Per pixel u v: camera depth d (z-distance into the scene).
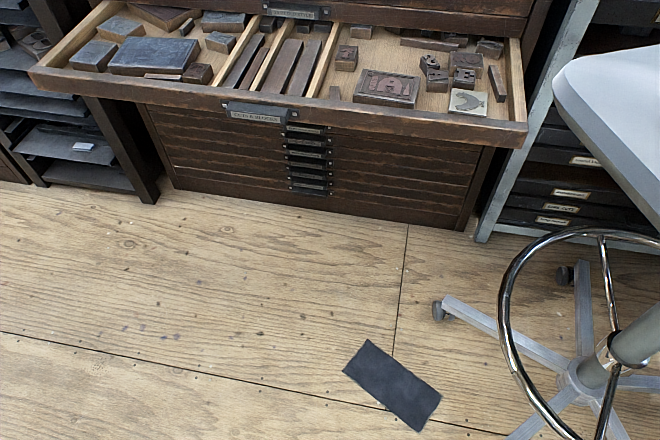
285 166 1.159
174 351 1.036
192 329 1.069
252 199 1.310
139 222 1.271
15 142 1.206
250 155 1.157
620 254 1.184
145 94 0.725
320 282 1.144
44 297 1.128
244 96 0.691
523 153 0.942
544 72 0.803
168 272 1.168
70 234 1.248
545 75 0.794
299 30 0.850
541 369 1.000
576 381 0.837
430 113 0.660
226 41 0.799
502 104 0.715
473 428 0.928
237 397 0.971
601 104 0.407
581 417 0.937
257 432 0.927
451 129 0.657
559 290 1.121
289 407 0.957
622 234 0.815
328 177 1.164
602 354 0.748
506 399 0.961
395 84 0.713
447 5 0.755
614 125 0.389
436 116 0.655
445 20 0.776
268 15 0.811
